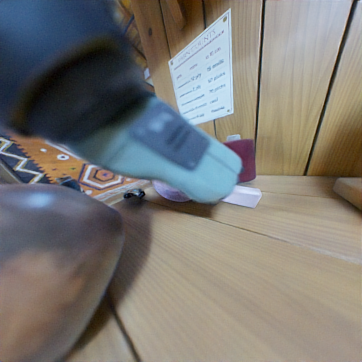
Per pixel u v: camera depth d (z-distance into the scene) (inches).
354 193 5.84
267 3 7.61
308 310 2.70
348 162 9.01
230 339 2.46
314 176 10.37
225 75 10.59
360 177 8.86
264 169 12.65
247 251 4.35
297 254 3.97
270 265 3.76
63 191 2.92
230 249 4.53
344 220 5.09
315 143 9.55
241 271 3.71
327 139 9.04
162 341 2.57
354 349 2.15
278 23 7.75
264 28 8.17
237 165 3.17
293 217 5.74
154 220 7.30
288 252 4.08
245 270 3.72
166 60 12.84
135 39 101.61
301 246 4.30
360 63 6.86
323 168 9.97
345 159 9.02
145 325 2.85
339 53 7.23
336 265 3.49
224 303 3.03
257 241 4.71
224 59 10.10
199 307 3.03
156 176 2.21
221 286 3.40
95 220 2.74
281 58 8.38
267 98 9.80
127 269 4.36
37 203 2.21
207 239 5.19
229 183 2.84
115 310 3.45
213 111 12.66
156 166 2.01
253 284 3.33
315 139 9.49
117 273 4.26
